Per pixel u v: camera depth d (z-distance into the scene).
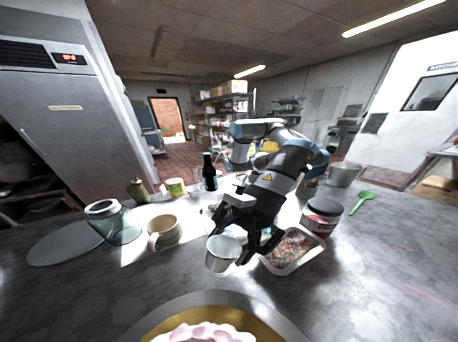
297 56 3.240
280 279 0.339
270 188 0.246
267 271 0.357
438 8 1.822
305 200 0.633
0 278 0.364
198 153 4.394
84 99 1.175
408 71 1.699
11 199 1.299
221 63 3.516
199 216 0.558
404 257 0.378
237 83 2.626
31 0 1.182
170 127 8.257
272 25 2.048
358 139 2.316
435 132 1.696
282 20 1.944
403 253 0.388
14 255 0.425
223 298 0.229
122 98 1.745
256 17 1.862
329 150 3.926
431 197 1.495
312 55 3.225
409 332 0.252
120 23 1.880
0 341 0.259
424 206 0.567
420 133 1.788
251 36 2.324
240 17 1.851
